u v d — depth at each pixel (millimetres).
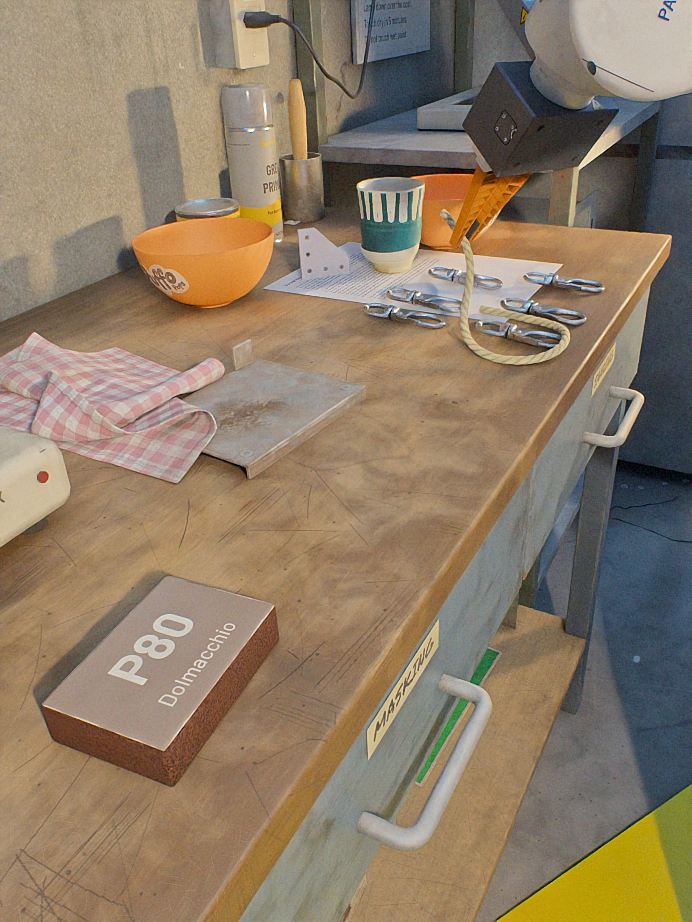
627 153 1753
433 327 788
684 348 1892
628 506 2028
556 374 687
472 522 504
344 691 387
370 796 463
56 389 624
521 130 604
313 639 419
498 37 1771
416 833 444
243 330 815
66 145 907
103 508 539
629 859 1204
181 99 1053
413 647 445
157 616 402
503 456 572
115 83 950
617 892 1162
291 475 564
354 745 421
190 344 789
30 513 490
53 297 937
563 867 1211
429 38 1626
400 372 707
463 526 501
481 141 643
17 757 363
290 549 489
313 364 731
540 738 1190
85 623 439
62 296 940
